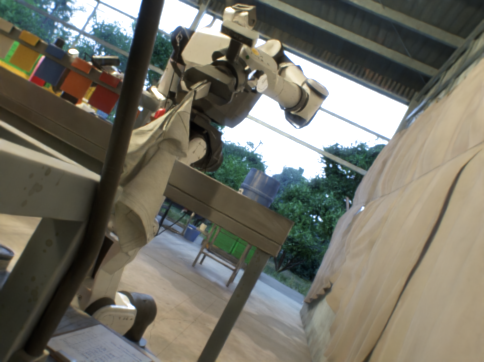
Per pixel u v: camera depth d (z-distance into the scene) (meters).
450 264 1.630
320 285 5.045
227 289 4.936
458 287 1.436
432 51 5.540
